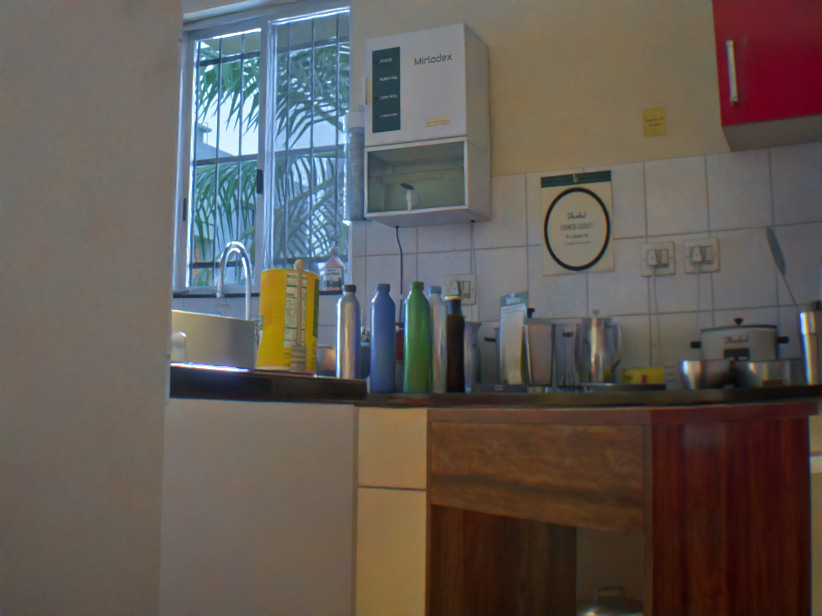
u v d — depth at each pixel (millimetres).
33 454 611
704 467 1468
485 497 1814
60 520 625
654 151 3118
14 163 622
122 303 702
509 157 3376
